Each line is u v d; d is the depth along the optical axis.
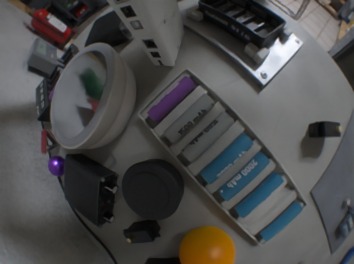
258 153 0.121
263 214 0.121
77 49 0.207
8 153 0.110
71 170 0.142
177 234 0.143
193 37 0.164
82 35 0.233
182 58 0.164
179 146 0.145
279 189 0.116
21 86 0.203
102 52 0.125
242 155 0.122
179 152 0.144
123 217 0.160
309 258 0.080
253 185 0.124
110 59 0.120
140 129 0.165
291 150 0.125
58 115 0.134
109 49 0.123
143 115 0.157
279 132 0.131
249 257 0.116
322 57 0.116
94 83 0.121
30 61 0.231
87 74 0.126
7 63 0.134
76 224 0.178
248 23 0.133
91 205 0.130
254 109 0.140
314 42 0.120
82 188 0.135
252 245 0.120
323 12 0.624
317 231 0.092
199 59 0.159
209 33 0.149
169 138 0.134
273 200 0.120
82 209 0.133
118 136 0.172
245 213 0.110
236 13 0.132
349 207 0.070
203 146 0.127
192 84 0.138
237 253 0.122
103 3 0.224
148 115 0.156
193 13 0.143
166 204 0.120
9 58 0.142
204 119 0.142
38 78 0.301
